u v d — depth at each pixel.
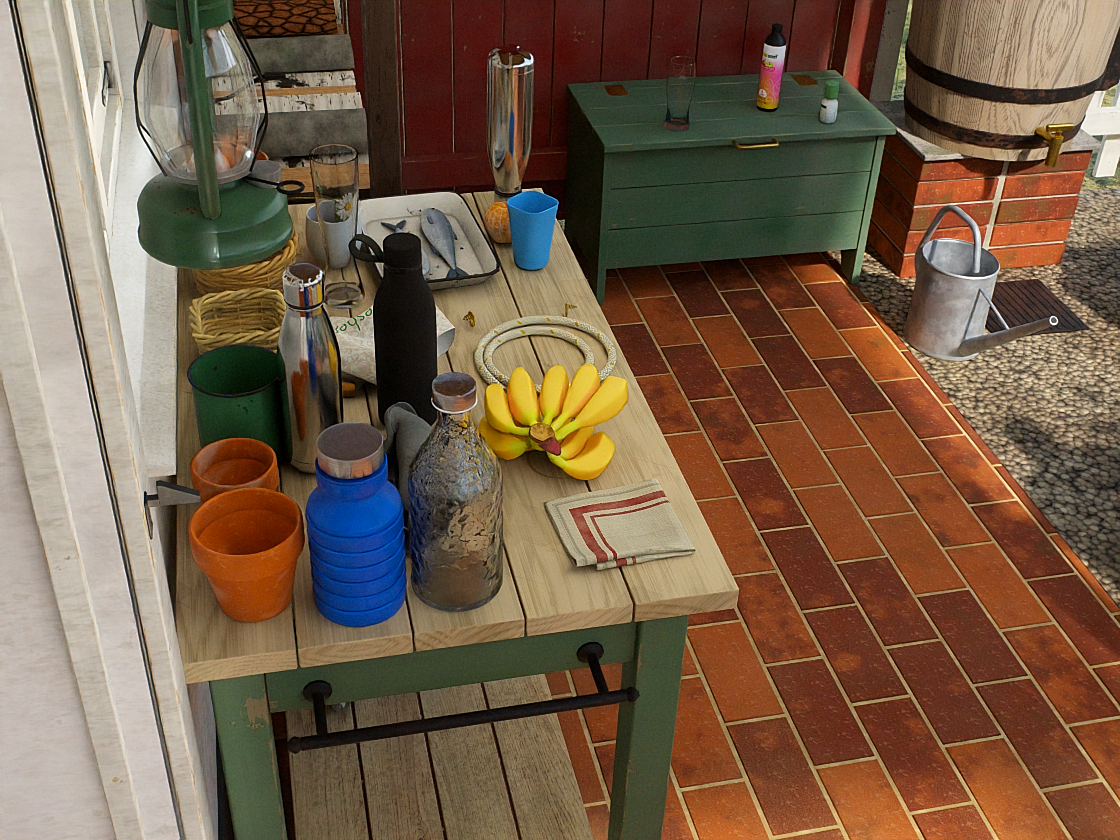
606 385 1.540
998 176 3.466
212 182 0.932
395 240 1.494
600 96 3.352
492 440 1.560
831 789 2.163
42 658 1.142
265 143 2.366
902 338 3.319
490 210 1.991
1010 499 2.809
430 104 3.413
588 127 3.278
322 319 1.425
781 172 3.299
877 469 2.872
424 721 1.369
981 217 3.517
